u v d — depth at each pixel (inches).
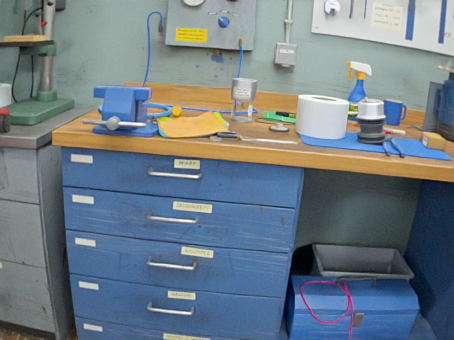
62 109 62.19
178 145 42.68
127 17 65.07
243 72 66.98
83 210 46.51
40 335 60.74
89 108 67.11
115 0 64.27
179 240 46.94
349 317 54.67
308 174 71.49
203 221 46.09
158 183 45.05
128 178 45.06
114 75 68.06
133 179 45.06
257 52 65.90
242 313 49.50
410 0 61.18
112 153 44.31
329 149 44.20
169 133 43.78
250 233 46.24
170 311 48.30
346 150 44.42
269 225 45.85
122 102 40.23
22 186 50.38
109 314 50.72
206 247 47.03
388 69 65.41
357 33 63.53
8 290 55.60
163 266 46.42
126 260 48.12
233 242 46.67
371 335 55.70
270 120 56.55
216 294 48.84
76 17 65.30
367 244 74.89
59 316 58.57
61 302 59.38
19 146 47.74
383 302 54.99
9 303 56.35
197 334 51.03
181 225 46.37
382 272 72.90
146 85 67.68
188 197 45.35
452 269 55.17
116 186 45.41
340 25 63.33
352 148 44.98
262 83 67.36
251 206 45.29
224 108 63.17
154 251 47.54
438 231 61.57
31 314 56.62
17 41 51.54
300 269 75.08
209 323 50.21
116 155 44.36
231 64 66.69
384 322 54.99
